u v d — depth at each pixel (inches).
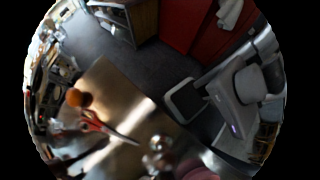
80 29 59.38
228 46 24.94
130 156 6.69
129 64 45.29
